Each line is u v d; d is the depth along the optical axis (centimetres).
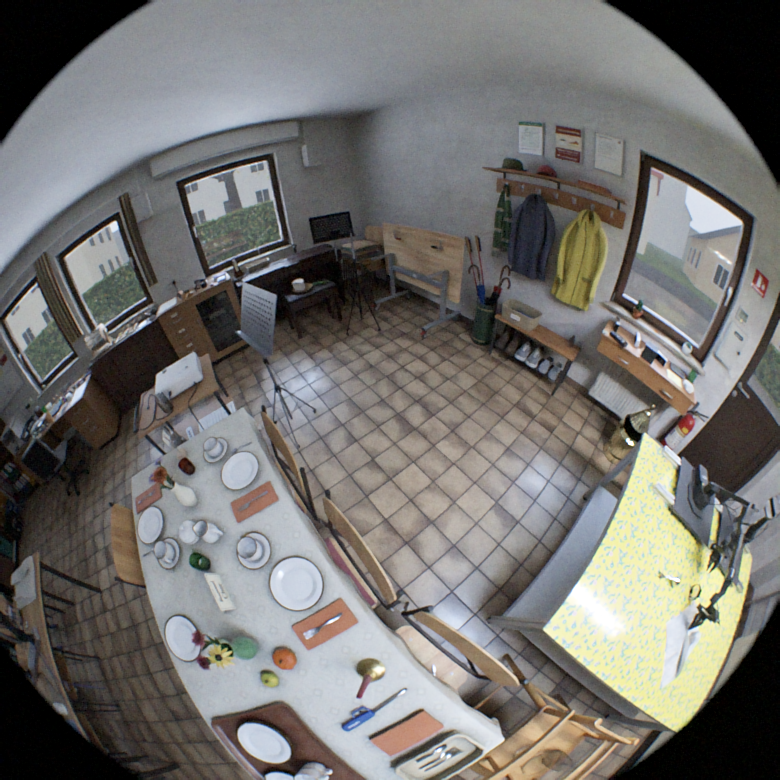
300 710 36.0
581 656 36.8
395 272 310.0
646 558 51.9
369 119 211.5
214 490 93.5
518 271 197.8
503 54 47.4
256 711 32.1
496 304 239.7
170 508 86.1
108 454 193.2
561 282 165.4
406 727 30.9
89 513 139.1
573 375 208.7
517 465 168.6
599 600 49.2
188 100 63.6
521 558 123.6
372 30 40.0
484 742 22.3
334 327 311.5
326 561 74.6
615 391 164.8
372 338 288.2
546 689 58.2
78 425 162.5
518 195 160.2
